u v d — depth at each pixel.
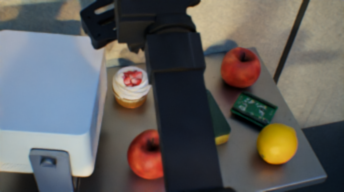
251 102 0.763
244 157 0.701
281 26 0.854
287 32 0.872
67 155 0.536
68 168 0.550
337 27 0.904
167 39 0.357
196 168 0.318
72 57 0.593
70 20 0.704
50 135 0.513
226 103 0.772
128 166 0.674
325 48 0.947
